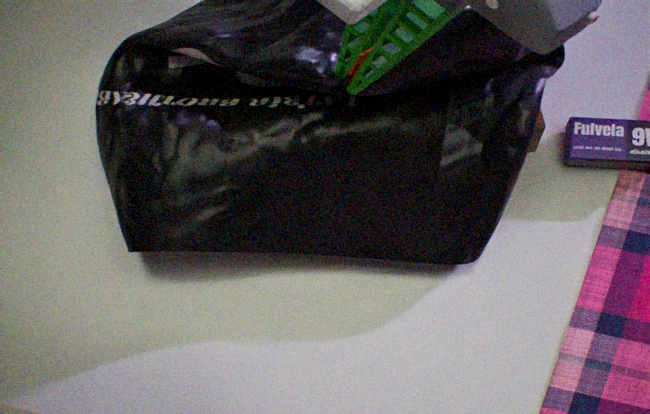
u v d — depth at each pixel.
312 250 0.835
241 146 0.817
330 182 0.825
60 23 0.899
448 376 0.846
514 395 0.844
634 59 0.893
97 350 0.850
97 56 0.894
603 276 0.859
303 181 0.824
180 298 0.857
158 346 0.851
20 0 0.902
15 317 0.855
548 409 0.840
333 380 0.846
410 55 0.790
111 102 0.848
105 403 0.843
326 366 0.848
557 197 0.872
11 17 0.900
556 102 0.886
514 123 0.818
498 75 0.832
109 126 0.843
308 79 0.786
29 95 0.888
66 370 0.847
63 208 0.871
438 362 0.848
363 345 0.851
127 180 0.826
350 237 0.835
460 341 0.851
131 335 0.852
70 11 0.901
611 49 0.894
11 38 0.896
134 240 0.820
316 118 0.821
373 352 0.850
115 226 0.868
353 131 0.820
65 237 0.866
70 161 0.878
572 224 0.868
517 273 0.861
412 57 0.790
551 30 0.655
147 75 0.856
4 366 0.848
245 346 0.851
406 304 0.856
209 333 0.852
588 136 0.861
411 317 0.855
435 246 0.835
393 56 0.745
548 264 0.862
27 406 0.842
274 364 0.848
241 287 0.859
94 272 0.861
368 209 0.830
